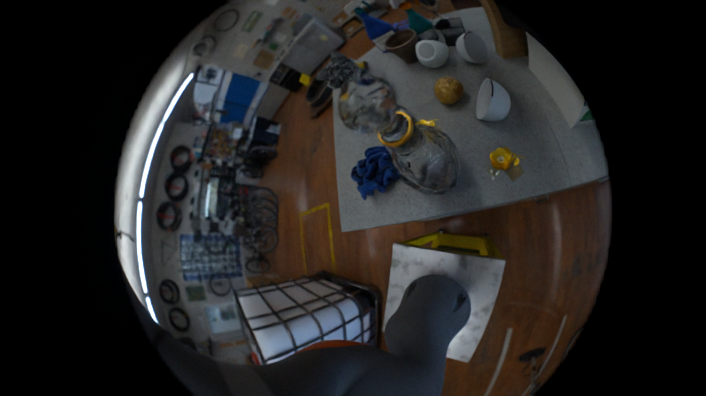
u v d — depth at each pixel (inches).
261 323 29.88
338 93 24.28
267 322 30.56
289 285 55.84
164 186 72.90
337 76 14.38
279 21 53.85
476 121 10.94
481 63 9.33
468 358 12.55
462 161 12.09
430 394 4.44
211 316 134.86
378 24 12.07
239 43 57.51
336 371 5.09
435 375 5.73
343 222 21.38
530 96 6.73
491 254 16.51
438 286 15.24
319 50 84.58
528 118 7.49
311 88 87.57
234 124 150.97
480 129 10.78
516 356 20.52
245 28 45.37
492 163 10.16
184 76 47.93
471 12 6.80
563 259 18.47
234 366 2.30
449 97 11.00
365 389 4.74
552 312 17.04
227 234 136.61
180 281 80.67
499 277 12.56
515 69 6.86
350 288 61.90
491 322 30.44
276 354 23.88
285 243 113.30
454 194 12.60
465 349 13.22
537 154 7.46
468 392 25.91
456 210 12.44
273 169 142.97
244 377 2.02
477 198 11.26
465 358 12.82
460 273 15.61
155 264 58.98
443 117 13.03
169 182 82.09
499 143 9.76
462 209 12.10
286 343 27.11
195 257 102.12
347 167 21.39
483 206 10.92
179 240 90.30
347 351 7.08
